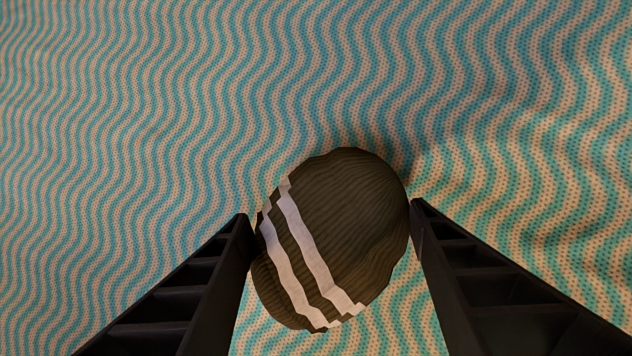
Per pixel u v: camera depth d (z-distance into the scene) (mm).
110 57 230
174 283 105
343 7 187
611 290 138
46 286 218
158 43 220
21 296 223
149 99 216
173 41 217
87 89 231
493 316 76
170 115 209
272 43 196
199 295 97
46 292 218
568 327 78
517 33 161
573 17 155
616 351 69
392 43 177
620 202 141
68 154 228
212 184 195
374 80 177
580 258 142
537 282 82
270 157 187
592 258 141
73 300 211
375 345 159
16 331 220
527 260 147
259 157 189
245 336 177
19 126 245
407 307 158
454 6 170
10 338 221
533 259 147
